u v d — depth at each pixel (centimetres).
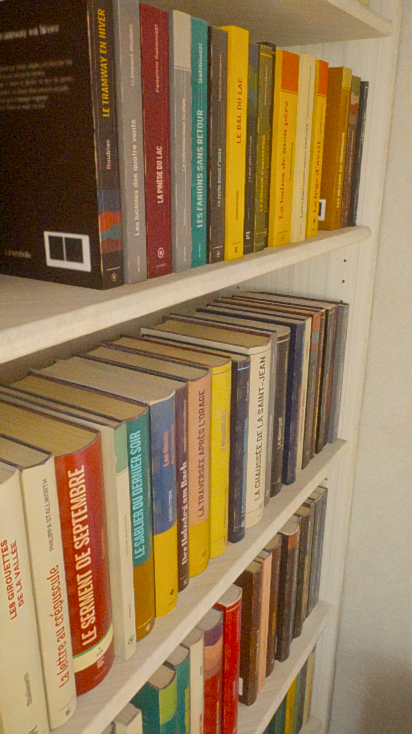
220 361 63.0
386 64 79.1
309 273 93.7
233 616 75.2
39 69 41.4
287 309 84.2
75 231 43.9
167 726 65.2
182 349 66.9
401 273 89.7
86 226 43.2
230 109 52.7
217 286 52.2
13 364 68.0
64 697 48.2
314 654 114.1
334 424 95.8
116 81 41.5
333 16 67.0
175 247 50.3
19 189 45.8
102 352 66.4
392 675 112.1
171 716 65.3
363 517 105.6
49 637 45.4
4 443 44.0
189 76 47.2
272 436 77.0
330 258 91.1
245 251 60.4
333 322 87.8
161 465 54.5
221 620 72.8
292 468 84.0
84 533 46.8
